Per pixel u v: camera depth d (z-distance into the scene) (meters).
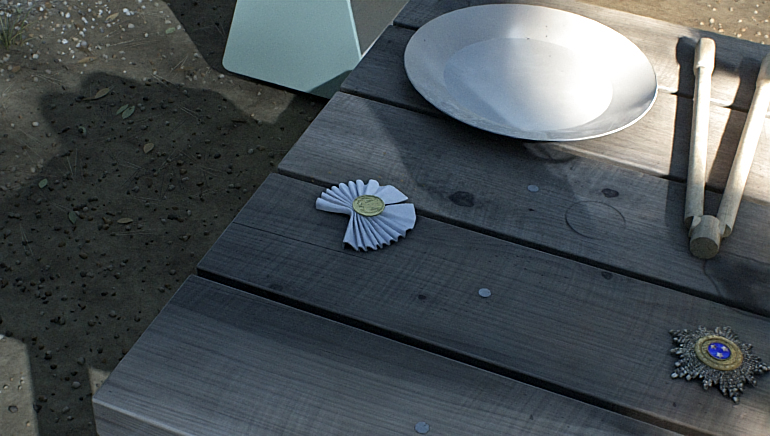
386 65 1.070
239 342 0.770
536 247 0.878
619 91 1.043
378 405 0.732
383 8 2.531
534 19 1.128
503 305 0.815
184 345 0.765
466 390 0.747
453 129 0.991
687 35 1.152
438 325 0.794
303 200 0.898
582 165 0.959
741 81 1.085
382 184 0.921
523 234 0.881
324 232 0.868
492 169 0.947
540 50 1.102
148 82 2.344
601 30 1.109
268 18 2.228
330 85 2.270
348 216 0.886
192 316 0.787
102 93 2.311
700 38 1.148
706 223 0.870
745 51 1.132
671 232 0.894
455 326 0.795
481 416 0.730
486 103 1.020
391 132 0.981
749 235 0.896
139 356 0.754
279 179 0.918
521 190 0.926
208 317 0.787
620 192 0.932
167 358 0.754
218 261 0.834
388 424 0.720
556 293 0.828
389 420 0.723
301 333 0.780
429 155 0.957
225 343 0.768
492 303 0.816
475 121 0.976
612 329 0.802
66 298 1.828
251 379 0.744
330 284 0.822
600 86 1.055
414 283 0.828
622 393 0.753
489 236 0.877
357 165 0.940
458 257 0.854
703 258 0.869
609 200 0.922
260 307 0.798
